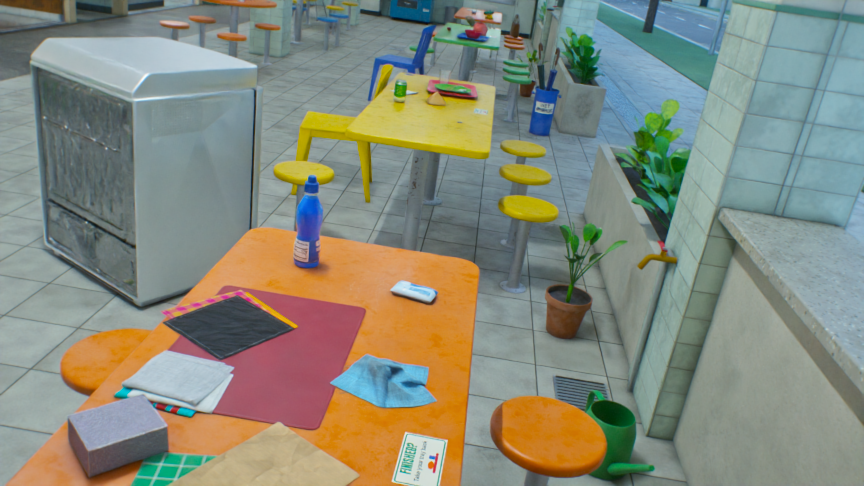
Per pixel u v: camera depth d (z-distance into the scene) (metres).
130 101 2.626
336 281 1.755
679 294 2.486
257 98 3.072
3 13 9.426
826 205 2.235
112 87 2.674
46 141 3.099
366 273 1.820
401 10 15.488
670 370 2.503
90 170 2.933
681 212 2.616
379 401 1.307
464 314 1.685
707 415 2.314
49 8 9.352
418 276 1.845
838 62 2.078
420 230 4.216
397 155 5.649
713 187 2.316
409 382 1.383
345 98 7.378
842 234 2.173
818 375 1.676
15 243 3.363
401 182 5.020
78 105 2.870
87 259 3.077
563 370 2.965
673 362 2.490
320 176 3.465
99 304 2.956
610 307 3.589
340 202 4.476
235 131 3.035
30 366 2.509
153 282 2.949
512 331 3.218
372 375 1.352
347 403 1.302
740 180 2.232
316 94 7.368
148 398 1.213
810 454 1.655
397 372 1.401
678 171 3.489
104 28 9.408
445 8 15.899
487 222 4.499
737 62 2.282
